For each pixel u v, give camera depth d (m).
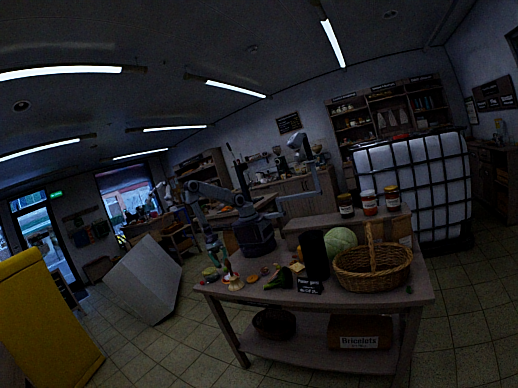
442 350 0.680
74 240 3.697
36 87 0.956
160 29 1.128
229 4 1.065
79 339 1.308
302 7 1.211
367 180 1.658
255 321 1.286
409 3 0.935
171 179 6.068
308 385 0.928
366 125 3.001
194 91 2.565
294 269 0.928
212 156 4.510
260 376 1.104
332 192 3.186
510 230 0.995
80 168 3.725
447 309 0.913
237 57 1.967
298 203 3.579
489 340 0.476
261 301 0.823
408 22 1.293
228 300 1.015
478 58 0.995
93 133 2.233
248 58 2.052
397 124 2.651
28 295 1.008
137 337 1.800
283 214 1.181
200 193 1.078
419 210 1.452
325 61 2.511
